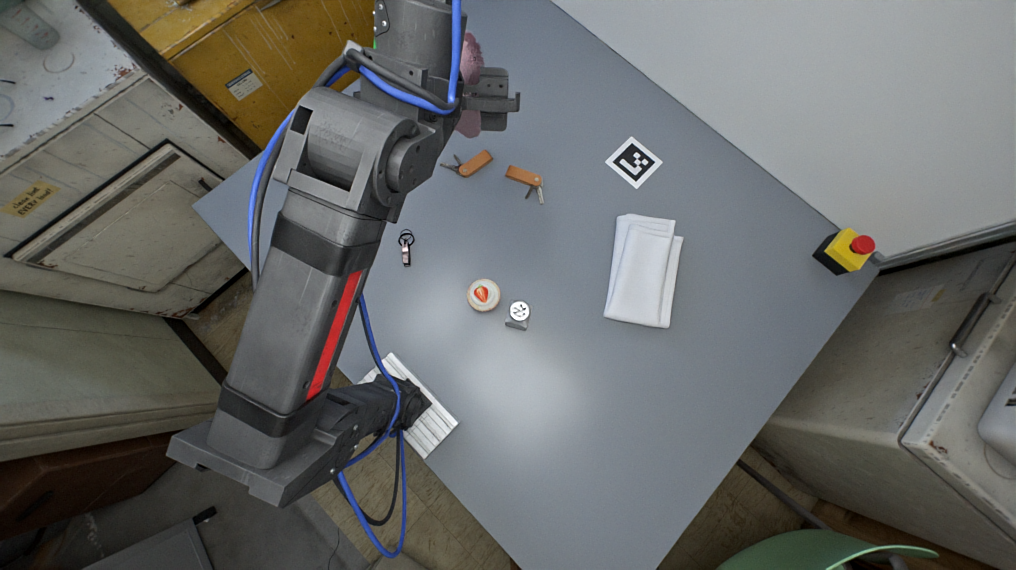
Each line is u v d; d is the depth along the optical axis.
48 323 1.072
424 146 0.250
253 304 0.234
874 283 1.320
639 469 0.704
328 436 0.290
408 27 0.232
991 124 0.544
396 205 0.268
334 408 0.323
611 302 0.748
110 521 1.439
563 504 0.686
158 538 1.235
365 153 0.216
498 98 0.376
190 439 0.243
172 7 0.894
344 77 1.278
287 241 0.227
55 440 0.895
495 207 0.818
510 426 0.715
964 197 0.628
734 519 1.507
